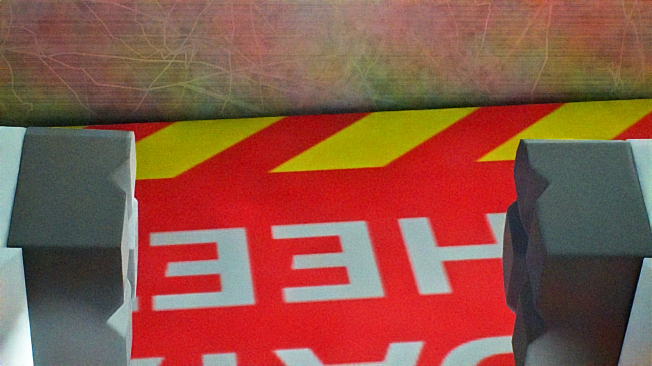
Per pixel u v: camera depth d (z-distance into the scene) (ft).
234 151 1.197
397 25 1.236
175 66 1.236
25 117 1.245
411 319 1.006
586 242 0.462
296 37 1.234
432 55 1.250
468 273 1.051
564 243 0.461
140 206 1.128
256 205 1.128
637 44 1.260
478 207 1.124
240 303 1.022
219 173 1.168
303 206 1.127
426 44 1.245
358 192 1.143
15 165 0.475
